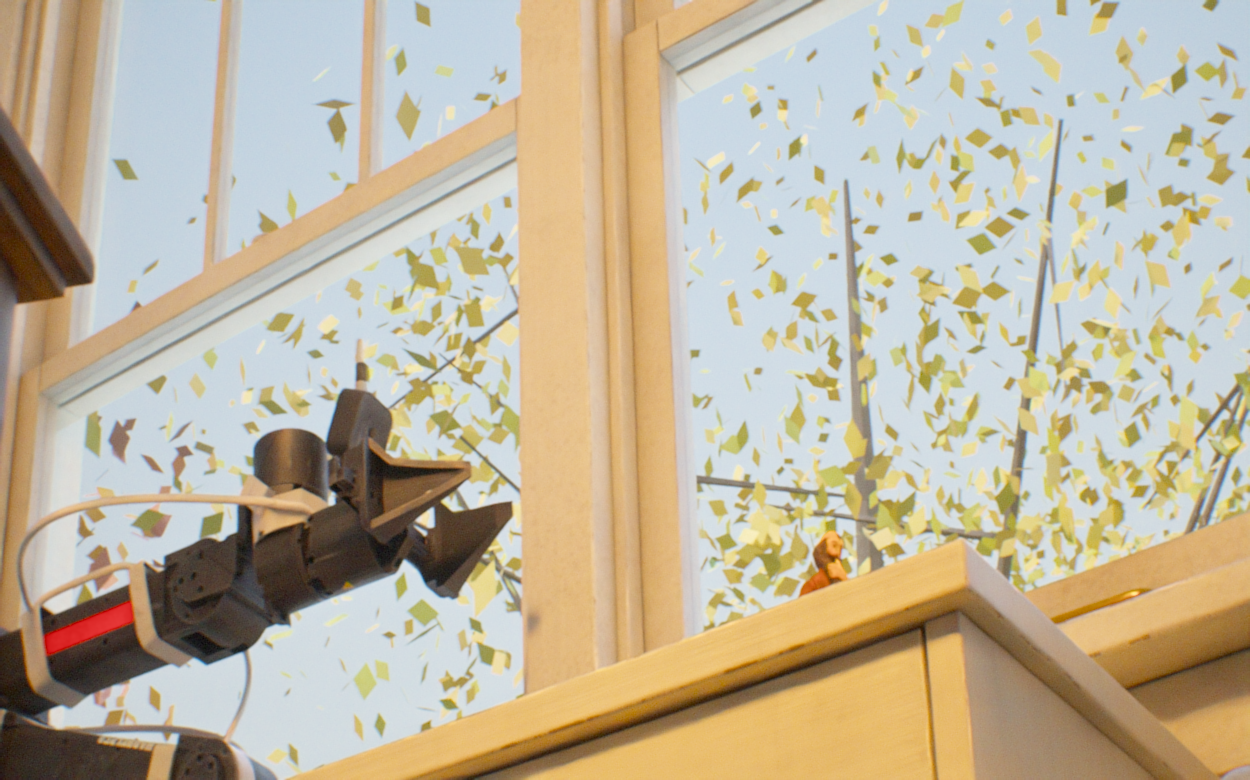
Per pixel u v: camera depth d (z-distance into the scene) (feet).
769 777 3.062
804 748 3.041
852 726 3.003
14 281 2.260
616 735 3.262
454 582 4.954
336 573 4.878
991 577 2.997
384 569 4.859
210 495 4.904
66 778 5.015
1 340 2.211
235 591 4.951
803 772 3.028
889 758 2.947
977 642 2.990
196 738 4.851
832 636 3.021
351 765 3.527
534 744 3.319
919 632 2.986
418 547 4.967
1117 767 3.438
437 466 4.735
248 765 4.814
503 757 3.362
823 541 3.844
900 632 3.018
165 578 5.099
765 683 3.122
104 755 4.979
